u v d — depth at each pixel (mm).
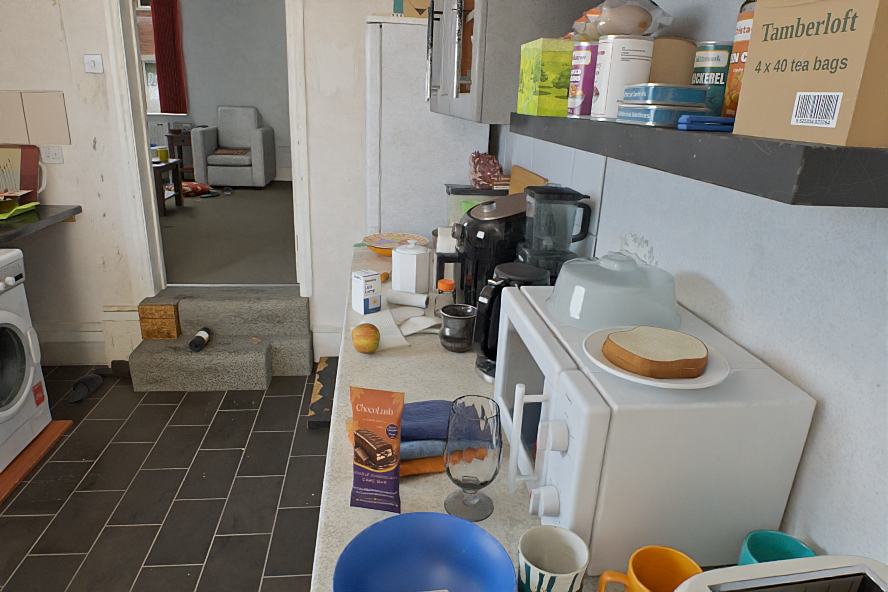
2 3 2554
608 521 684
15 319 2211
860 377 617
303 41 2755
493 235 1503
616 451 650
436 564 708
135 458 2387
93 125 2778
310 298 3210
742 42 644
